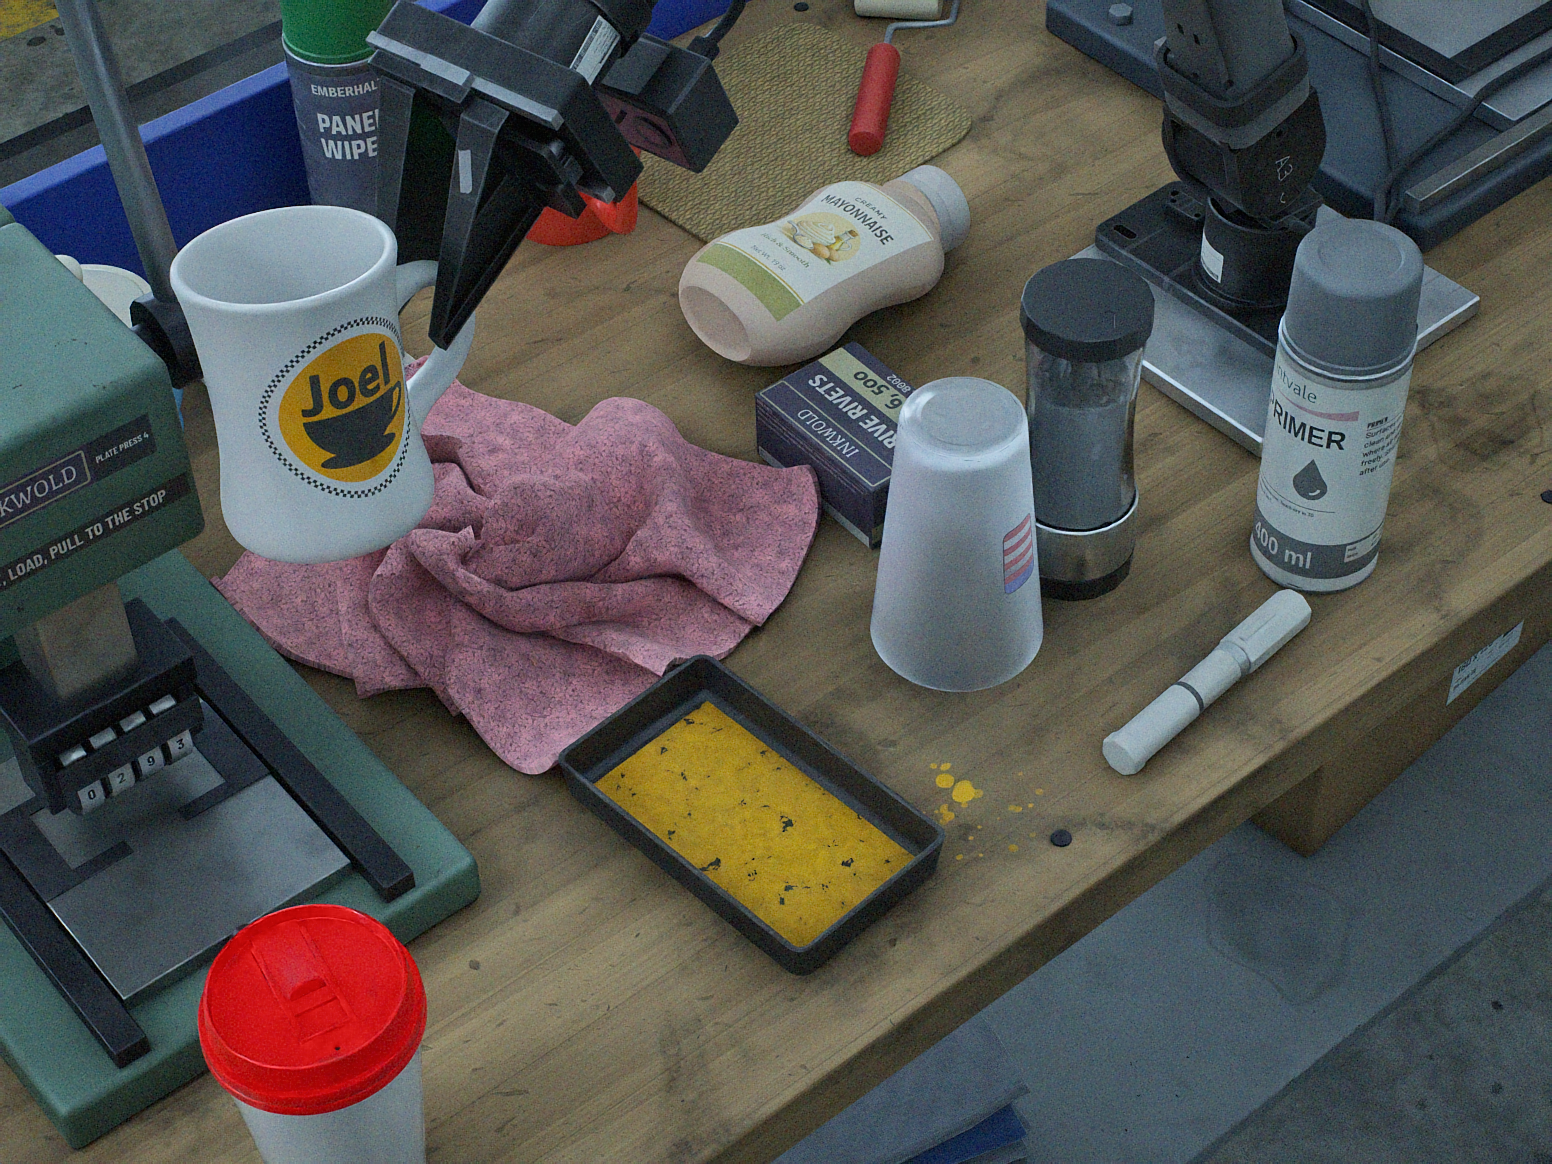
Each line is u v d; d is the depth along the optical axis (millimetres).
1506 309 1569
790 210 1651
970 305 1586
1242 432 1486
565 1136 1193
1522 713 2274
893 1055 1245
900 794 1325
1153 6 1755
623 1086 1211
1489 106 1646
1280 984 2087
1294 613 1378
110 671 1214
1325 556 1392
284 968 1082
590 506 1399
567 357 1564
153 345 1184
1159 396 1525
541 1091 1210
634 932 1271
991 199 1657
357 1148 1089
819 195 1579
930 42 1777
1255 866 2169
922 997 1240
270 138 1613
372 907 1248
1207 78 1410
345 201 1586
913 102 1726
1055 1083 2030
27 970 1229
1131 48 1723
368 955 1087
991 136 1702
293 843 1264
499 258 1121
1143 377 1532
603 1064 1219
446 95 1068
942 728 1355
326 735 1324
